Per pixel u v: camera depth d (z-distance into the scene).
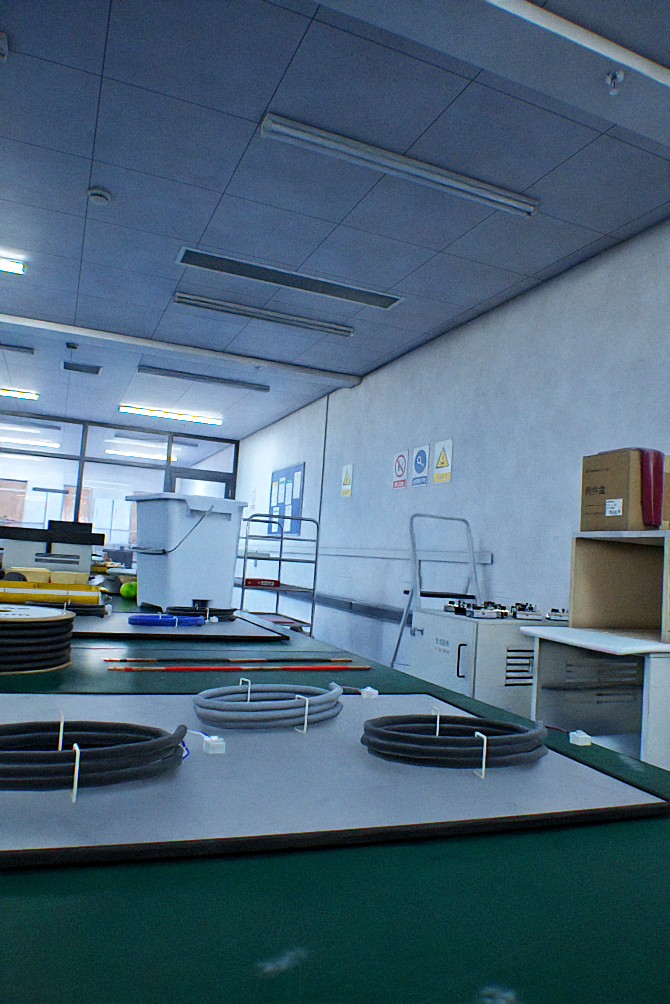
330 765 0.582
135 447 11.870
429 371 5.121
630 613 2.717
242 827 0.436
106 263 4.098
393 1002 0.283
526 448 3.962
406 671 5.006
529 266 3.756
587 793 0.548
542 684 2.614
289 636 1.578
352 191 3.111
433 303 4.400
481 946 0.331
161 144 2.831
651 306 3.184
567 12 1.996
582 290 3.639
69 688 0.855
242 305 4.669
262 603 8.492
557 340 3.794
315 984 0.292
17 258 4.094
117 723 0.566
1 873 0.369
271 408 7.938
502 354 4.271
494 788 0.548
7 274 4.357
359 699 0.869
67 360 6.390
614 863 0.438
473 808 0.499
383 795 0.515
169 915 0.341
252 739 0.647
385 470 5.652
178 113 2.616
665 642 2.173
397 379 5.607
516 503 4.000
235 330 5.211
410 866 0.417
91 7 2.096
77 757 0.458
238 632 1.502
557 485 3.683
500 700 2.989
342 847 0.439
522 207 3.046
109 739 0.559
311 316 4.797
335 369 6.112
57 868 0.381
